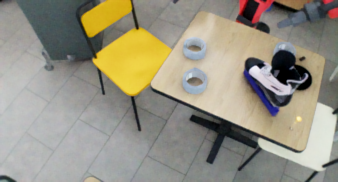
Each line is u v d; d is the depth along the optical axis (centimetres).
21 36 247.7
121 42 181.2
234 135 190.5
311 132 148.3
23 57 233.7
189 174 181.4
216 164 185.2
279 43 137.8
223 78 131.1
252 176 180.6
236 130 198.7
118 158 186.6
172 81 129.9
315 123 151.3
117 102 210.1
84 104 208.7
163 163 185.3
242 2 152.7
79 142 192.2
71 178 178.1
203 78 126.8
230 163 185.5
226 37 145.3
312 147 143.3
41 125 198.5
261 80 112.8
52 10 170.4
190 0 273.4
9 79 220.8
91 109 206.5
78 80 220.5
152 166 184.1
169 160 186.5
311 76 130.1
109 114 204.5
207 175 181.1
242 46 142.1
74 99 211.0
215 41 143.6
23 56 234.3
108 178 179.0
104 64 171.3
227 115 120.7
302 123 118.7
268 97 113.4
